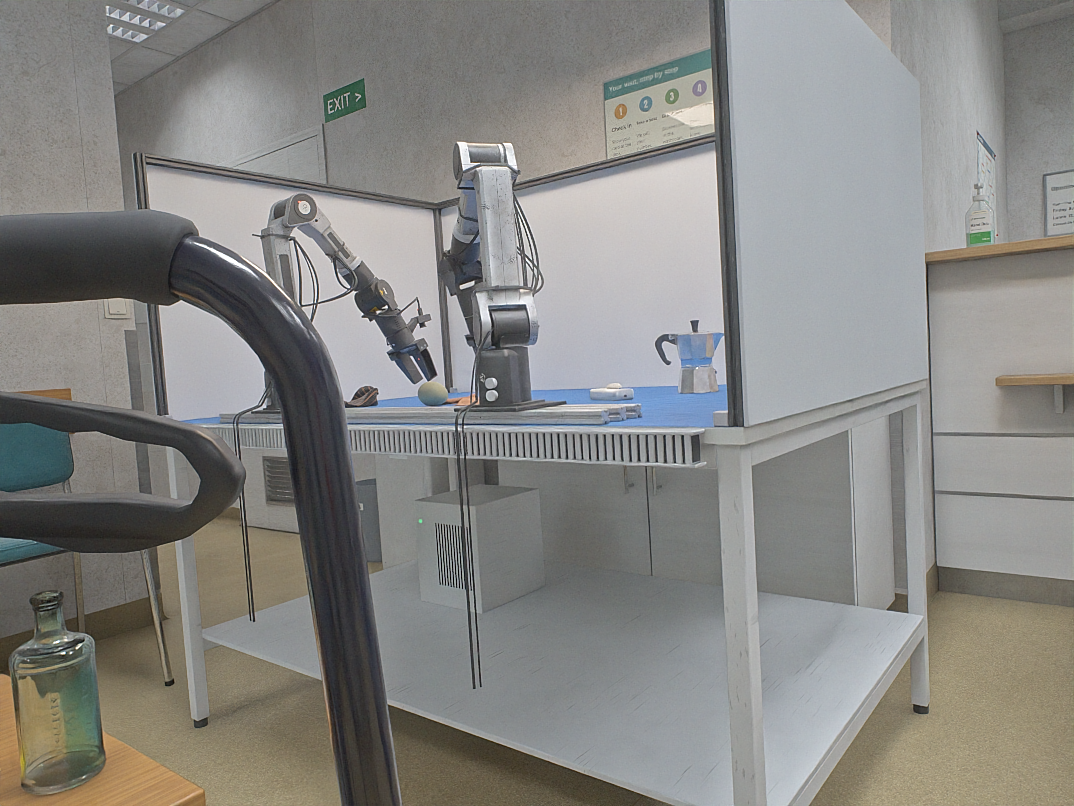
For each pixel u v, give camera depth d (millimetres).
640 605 1865
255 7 3813
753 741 938
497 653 1616
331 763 1648
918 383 1617
